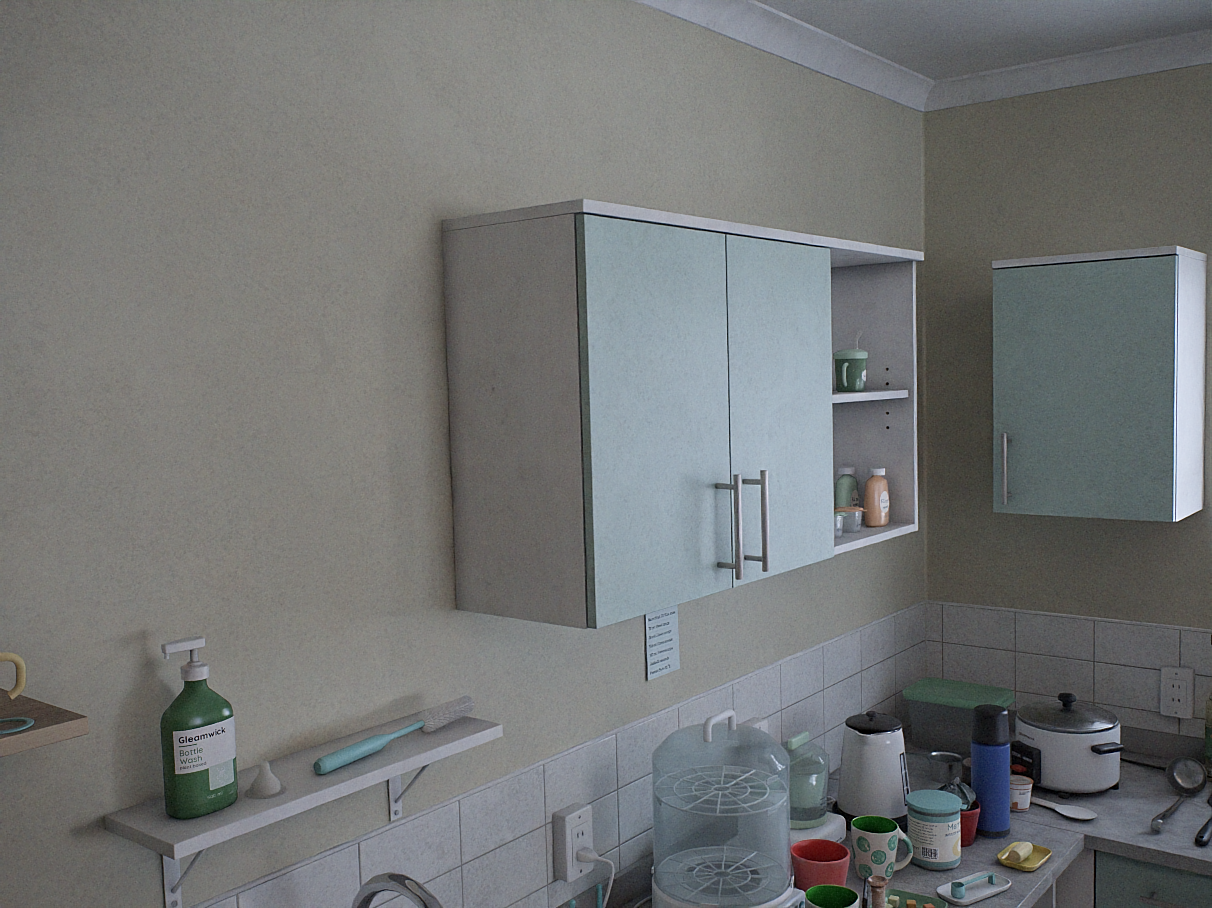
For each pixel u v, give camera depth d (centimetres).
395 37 166.9
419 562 173.2
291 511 154.9
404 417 170.1
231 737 136.7
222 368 146.2
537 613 168.6
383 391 166.9
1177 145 272.4
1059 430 265.1
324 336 158.5
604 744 209.2
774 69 250.1
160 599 140.3
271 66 150.7
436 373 174.9
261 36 149.4
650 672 219.2
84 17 131.2
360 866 165.7
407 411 170.6
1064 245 290.2
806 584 267.2
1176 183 273.1
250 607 150.3
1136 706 287.7
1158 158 275.1
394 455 168.8
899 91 295.3
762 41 243.5
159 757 140.8
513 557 170.7
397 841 170.9
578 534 162.5
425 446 173.5
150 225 138.1
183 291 141.7
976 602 311.6
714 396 183.9
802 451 206.8
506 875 189.7
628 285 165.6
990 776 236.8
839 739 281.9
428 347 173.5
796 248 203.2
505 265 167.2
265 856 153.1
